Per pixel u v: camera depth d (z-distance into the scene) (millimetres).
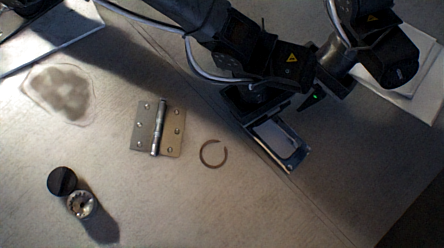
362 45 813
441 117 1035
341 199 987
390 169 1004
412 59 784
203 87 1048
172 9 731
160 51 1070
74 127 1023
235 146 1014
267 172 1000
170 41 1077
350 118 1032
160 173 998
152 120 1023
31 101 1038
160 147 1008
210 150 1011
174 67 1060
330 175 1000
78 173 997
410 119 1033
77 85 1047
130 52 1069
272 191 990
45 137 1017
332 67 867
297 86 801
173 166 1002
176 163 1004
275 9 1100
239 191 989
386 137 1022
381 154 1012
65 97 1040
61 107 1034
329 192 990
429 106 1039
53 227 969
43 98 1040
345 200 986
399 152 1014
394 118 1033
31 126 1023
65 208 978
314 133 1023
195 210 979
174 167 1001
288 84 808
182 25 766
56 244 960
